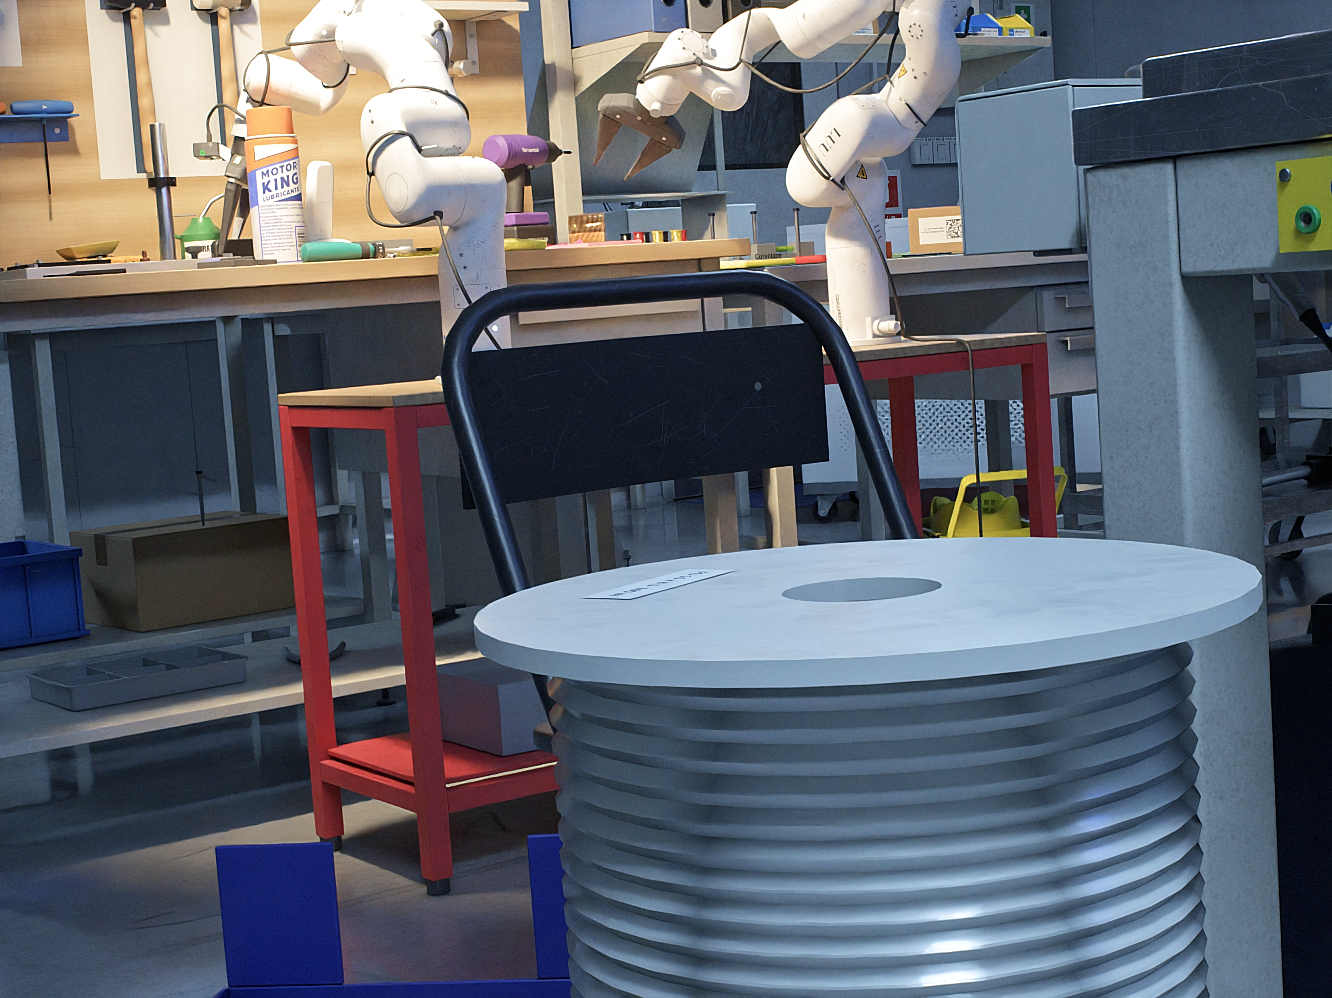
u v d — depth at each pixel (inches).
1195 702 39.84
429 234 160.44
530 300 67.37
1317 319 46.57
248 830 131.04
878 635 26.12
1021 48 184.23
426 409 112.22
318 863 52.97
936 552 33.30
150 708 129.87
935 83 128.98
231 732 162.19
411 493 111.86
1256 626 40.66
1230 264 38.07
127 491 264.07
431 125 119.67
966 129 44.78
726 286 71.74
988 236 44.61
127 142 146.72
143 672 136.59
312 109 137.60
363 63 123.91
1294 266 36.98
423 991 52.97
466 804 114.47
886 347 129.40
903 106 130.63
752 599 29.77
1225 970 40.53
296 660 142.22
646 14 160.56
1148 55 332.82
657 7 160.22
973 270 161.20
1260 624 40.73
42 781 149.28
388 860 121.71
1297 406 303.08
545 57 168.29
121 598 163.53
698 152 187.80
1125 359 40.25
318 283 130.35
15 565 157.72
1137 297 39.84
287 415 121.96
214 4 148.41
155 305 124.43
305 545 122.78
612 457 69.82
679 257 142.99
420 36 122.66
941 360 131.60
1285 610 183.24
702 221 187.54
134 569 161.28
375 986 53.11
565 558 183.08
